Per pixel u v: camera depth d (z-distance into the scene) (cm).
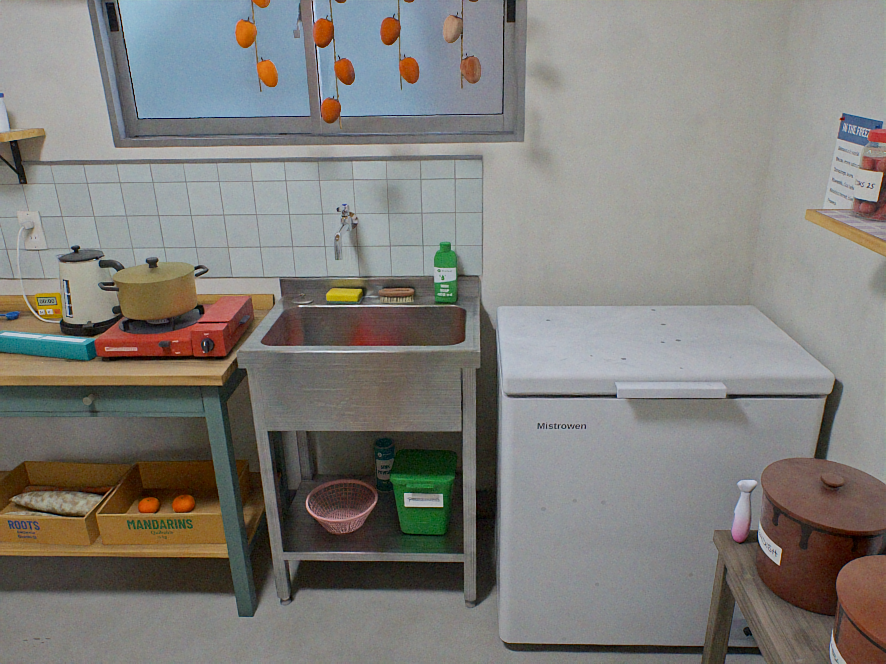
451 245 206.9
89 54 191.3
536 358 163.9
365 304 205.5
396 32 159.0
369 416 179.1
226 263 211.5
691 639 182.6
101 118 197.5
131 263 212.6
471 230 205.0
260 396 179.9
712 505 167.1
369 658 186.8
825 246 164.1
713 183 198.0
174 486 223.1
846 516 123.7
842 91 156.3
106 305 198.6
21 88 195.3
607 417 159.3
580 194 200.5
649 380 155.1
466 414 179.7
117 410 177.9
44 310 210.1
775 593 135.1
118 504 206.6
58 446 238.7
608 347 169.4
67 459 240.5
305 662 185.9
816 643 123.9
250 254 210.2
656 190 199.3
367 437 232.9
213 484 222.8
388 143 197.2
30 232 209.3
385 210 203.7
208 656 188.4
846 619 105.0
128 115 201.0
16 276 215.6
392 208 203.4
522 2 182.6
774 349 166.4
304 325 207.2
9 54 192.1
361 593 209.8
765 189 197.8
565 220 203.5
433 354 171.3
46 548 196.9
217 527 195.7
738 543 149.9
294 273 211.9
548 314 192.4
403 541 201.7
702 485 165.1
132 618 201.9
